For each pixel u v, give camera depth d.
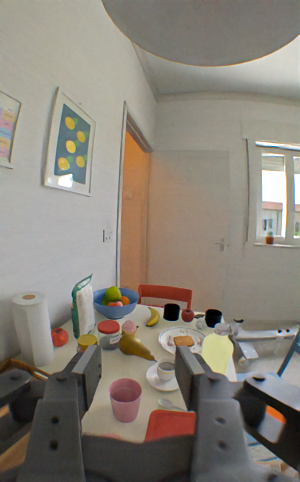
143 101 1.646
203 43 0.239
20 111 0.439
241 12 0.164
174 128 2.145
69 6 0.452
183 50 0.255
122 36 0.996
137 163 2.311
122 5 0.160
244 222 2.010
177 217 2.091
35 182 0.576
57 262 0.722
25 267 0.558
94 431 0.275
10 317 0.486
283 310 1.918
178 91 1.990
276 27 0.154
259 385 0.051
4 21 0.259
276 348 1.352
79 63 0.656
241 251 2.042
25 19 0.316
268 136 1.813
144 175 2.194
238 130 1.930
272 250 1.933
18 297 0.467
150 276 2.216
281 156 1.924
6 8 0.237
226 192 1.938
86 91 0.761
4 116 0.397
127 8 0.168
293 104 1.657
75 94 0.690
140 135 1.711
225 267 1.999
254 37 0.193
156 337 0.687
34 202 0.582
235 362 1.356
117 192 1.258
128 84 1.241
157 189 2.121
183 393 0.075
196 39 0.234
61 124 0.642
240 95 1.834
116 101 1.089
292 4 0.102
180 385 0.083
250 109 1.852
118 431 0.282
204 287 2.071
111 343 0.575
